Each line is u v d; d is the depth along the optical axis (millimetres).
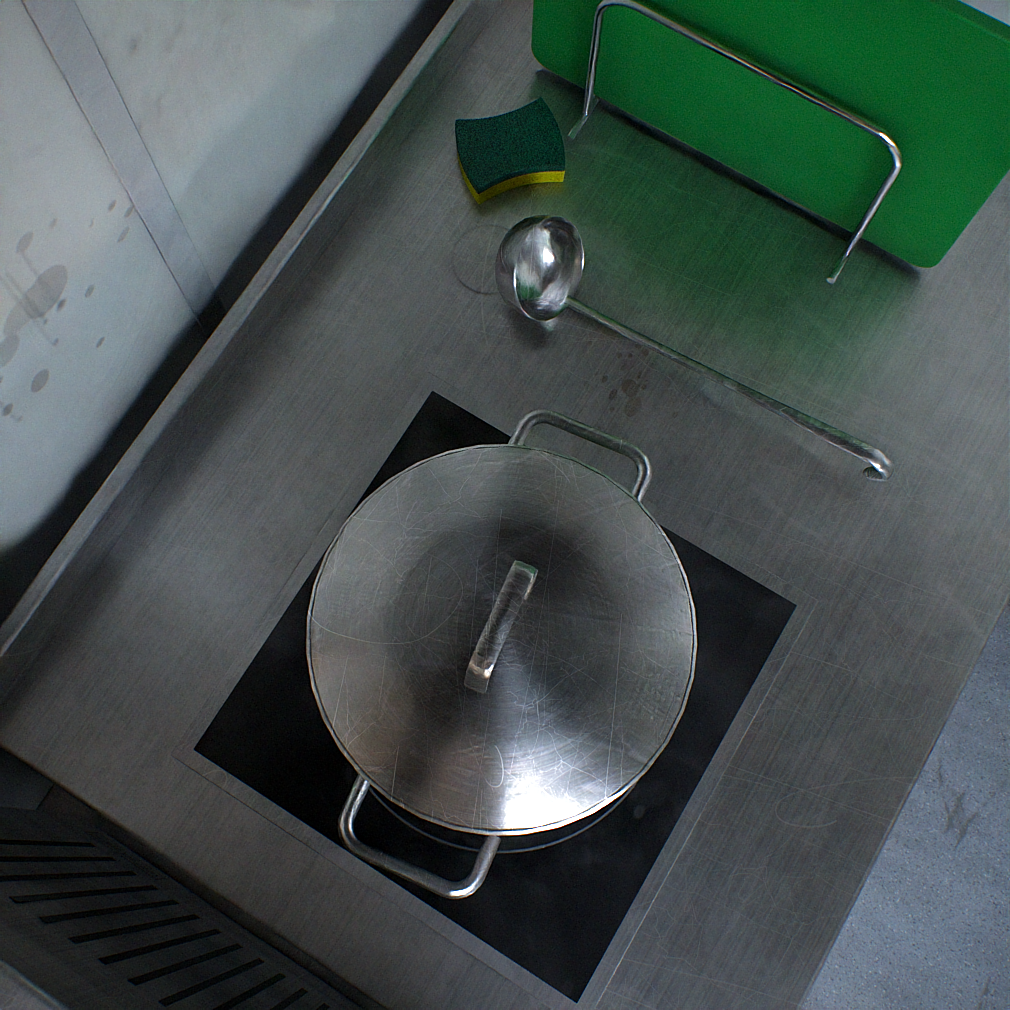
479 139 1076
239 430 1032
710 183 1095
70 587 968
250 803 948
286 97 975
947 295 1067
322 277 1070
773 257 1076
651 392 1042
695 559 999
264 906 931
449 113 1114
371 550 786
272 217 1067
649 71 1036
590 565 779
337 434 1032
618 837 940
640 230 1083
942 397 1041
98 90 747
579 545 782
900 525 1011
